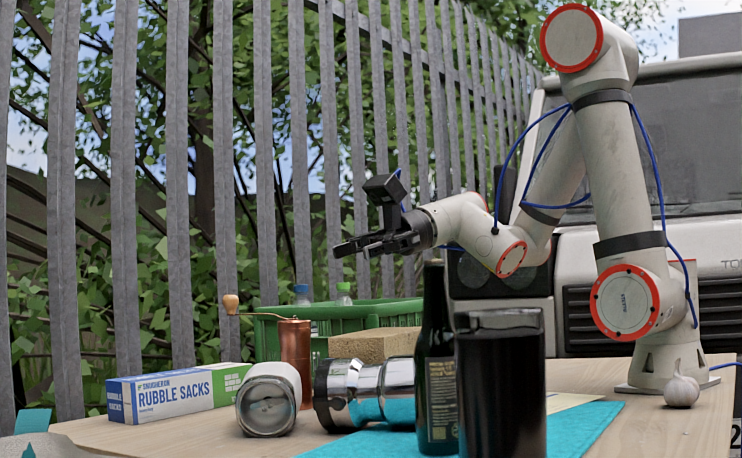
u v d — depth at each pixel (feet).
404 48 8.348
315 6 6.766
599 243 3.537
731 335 5.550
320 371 3.311
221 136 5.301
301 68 6.337
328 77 6.768
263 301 5.664
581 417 3.235
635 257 3.403
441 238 4.263
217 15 5.353
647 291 3.326
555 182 4.270
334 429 3.319
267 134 5.847
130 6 4.547
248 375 3.462
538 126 11.082
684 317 3.701
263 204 5.716
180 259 4.884
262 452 2.972
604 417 3.181
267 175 5.822
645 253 3.401
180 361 4.758
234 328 5.312
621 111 3.559
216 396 4.137
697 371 3.651
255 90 5.763
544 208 4.271
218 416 3.855
